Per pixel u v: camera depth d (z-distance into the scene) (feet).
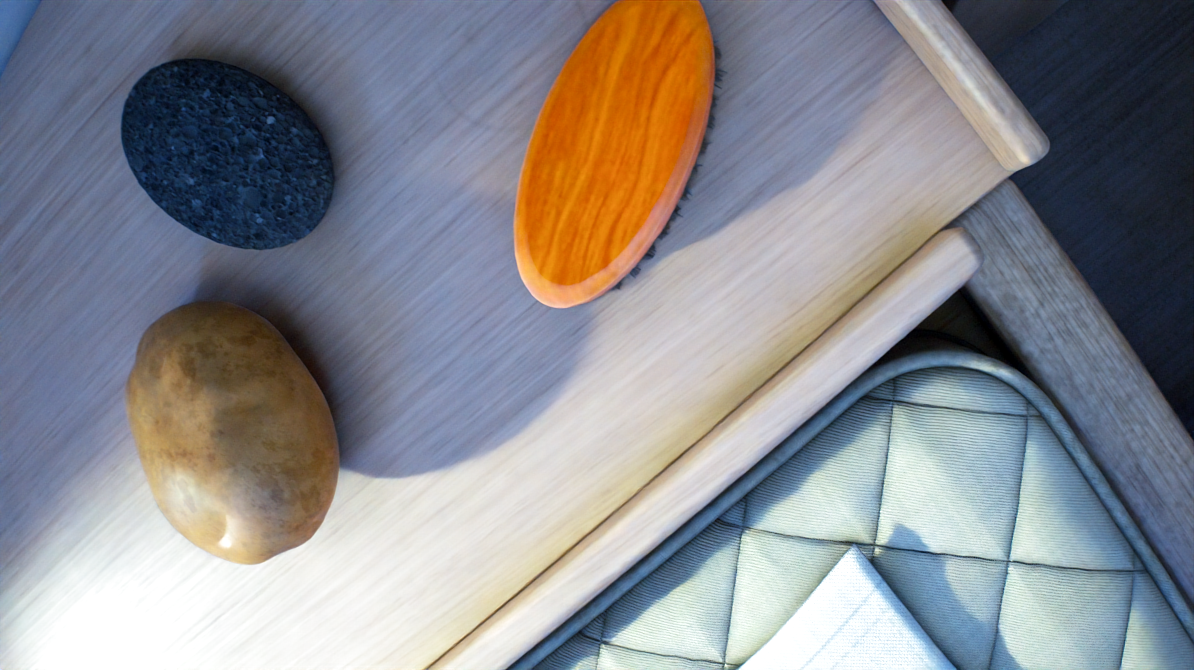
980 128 1.070
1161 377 3.229
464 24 1.227
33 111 1.376
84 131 1.359
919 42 1.052
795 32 1.145
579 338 1.233
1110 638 1.105
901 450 1.138
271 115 1.188
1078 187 3.234
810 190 1.159
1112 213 3.217
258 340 1.183
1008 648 1.129
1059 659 1.112
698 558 1.217
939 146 1.123
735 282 1.187
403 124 1.256
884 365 1.170
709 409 1.208
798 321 1.176
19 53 1.374
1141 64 3.146
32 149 1.382
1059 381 1.271
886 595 1.127
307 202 1.203
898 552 1.150
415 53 1.244
